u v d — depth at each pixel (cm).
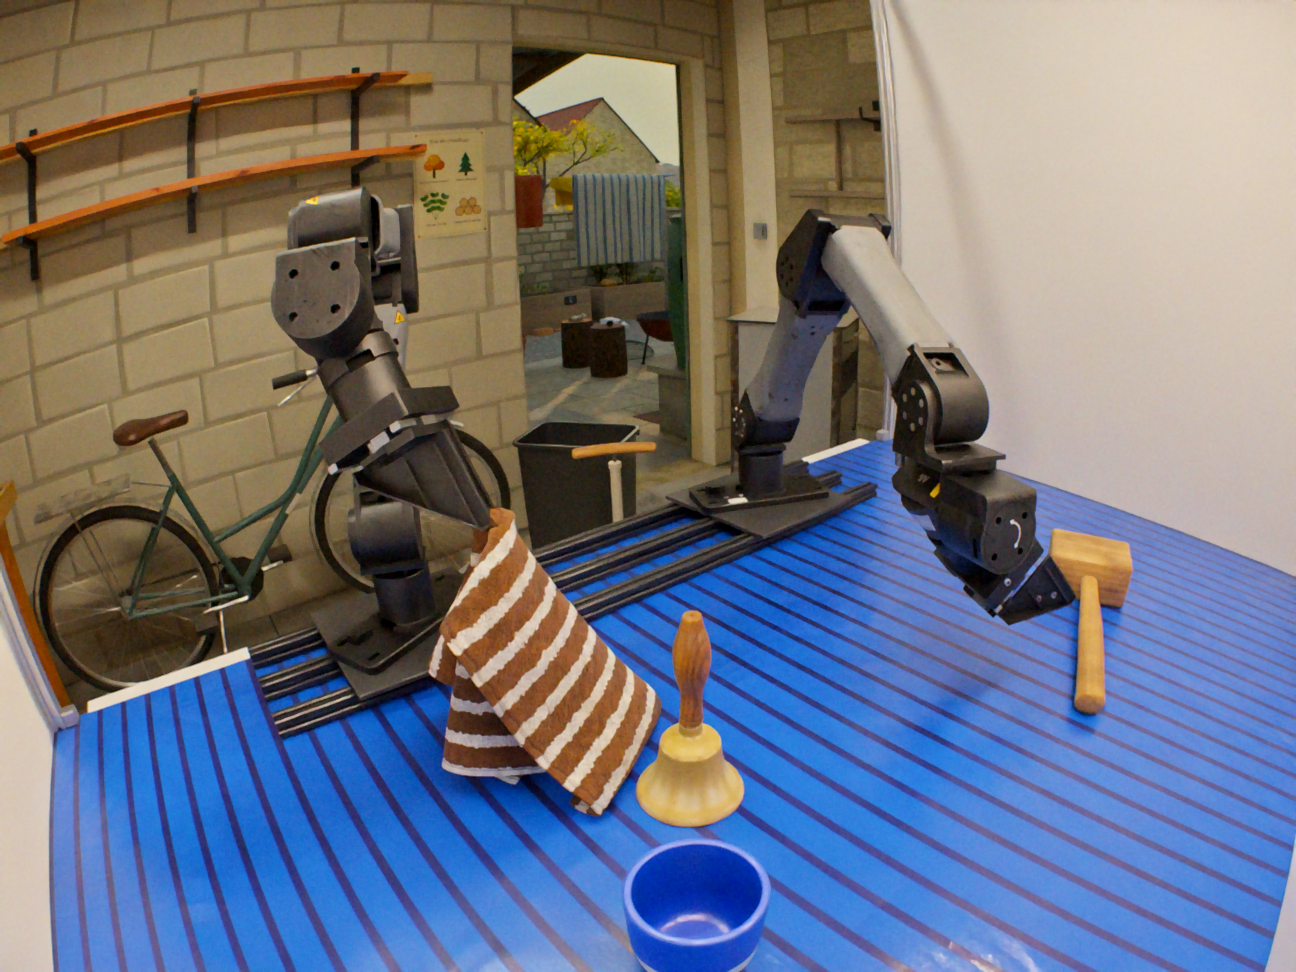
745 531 90.6
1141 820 40.6
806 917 39.6
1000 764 50.7
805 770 53.4
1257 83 52.3
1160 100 67.6
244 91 157.7
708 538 94.5
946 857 42.6
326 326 38.3
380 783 52.4
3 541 116.7
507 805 50.9
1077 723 53.4
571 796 51.9
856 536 93.1
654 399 503.6
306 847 44.6
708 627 74.4
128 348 176.6
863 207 267.8
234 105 169.5
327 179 205.9
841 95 254.0
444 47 213.1
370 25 191.1
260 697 62.1
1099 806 43.5
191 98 146.0
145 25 135.9
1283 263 60.7
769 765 54.3
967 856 42.3
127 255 166.2
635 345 715.8
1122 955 29.9
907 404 53.8
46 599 147.0
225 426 209.3
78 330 161.3
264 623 231.6
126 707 57.6
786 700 62.2
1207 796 40.3
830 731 57.6
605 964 37.0
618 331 565.6
